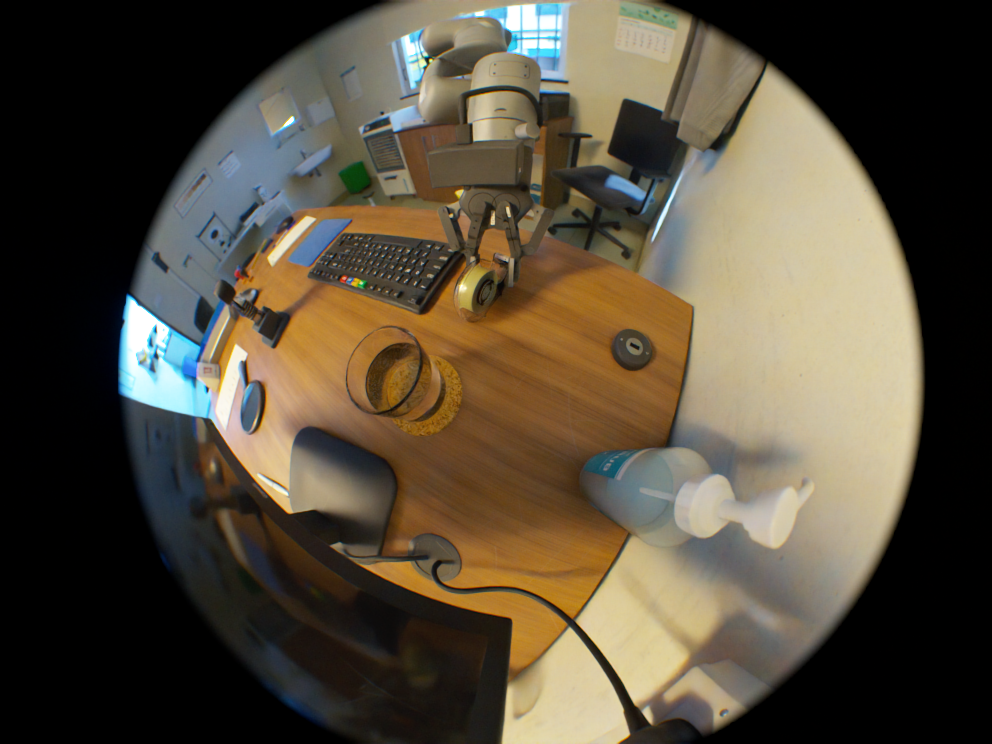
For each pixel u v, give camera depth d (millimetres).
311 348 287
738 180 187
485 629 82
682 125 210
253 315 227
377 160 1153
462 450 246
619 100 566
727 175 227
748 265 180
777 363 117
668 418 255
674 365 277
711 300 272
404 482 233
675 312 303
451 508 226
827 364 60
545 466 241
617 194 857
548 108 605
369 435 248
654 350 283
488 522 222
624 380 270
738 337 186
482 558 208
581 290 310
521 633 171
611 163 1024
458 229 241
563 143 932
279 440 238
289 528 93
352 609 60
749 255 178
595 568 202
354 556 182
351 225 391
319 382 269
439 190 1352
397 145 998
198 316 375
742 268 194
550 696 81
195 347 1010
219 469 76
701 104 126
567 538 215
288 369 276
